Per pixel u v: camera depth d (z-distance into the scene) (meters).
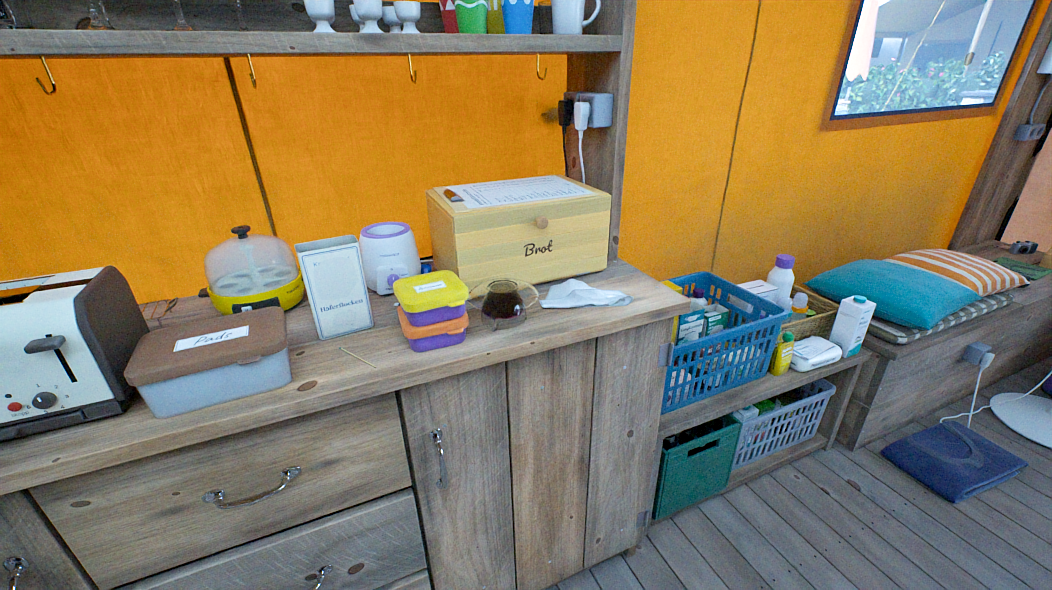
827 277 1.760
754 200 1.737
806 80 1.577
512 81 1.180
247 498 0.716
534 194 1.008
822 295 1.835
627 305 0.949
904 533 1.456
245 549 0.807
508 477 0.996
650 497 1.381
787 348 1.433
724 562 1.381
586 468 1.095
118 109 0.893
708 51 1.367
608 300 0.954
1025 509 1.527
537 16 1.063
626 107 1.009
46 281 0.648
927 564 1.366
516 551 1.115
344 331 0.856
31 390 0.602
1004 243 2.443
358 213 1.168
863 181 1.928
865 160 1.889
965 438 1.756
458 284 0.810
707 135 1.500
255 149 1.013
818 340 1.539
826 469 1.689
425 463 0.883
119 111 0.894
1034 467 1.682
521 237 0.959
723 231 1.734
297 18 0.886
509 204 0.940
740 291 1.499
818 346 1.506
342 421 0.771
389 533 0.919
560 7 0.926
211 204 1.022
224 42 0.690
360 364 0.774
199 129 0.963
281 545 0.823
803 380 1.453
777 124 1.629
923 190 2.170
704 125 1.478
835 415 1.696
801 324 1.530
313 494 0.806
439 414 0.849
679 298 0.973
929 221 2.310
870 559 1.382
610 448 1.102
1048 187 2.348
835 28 1.538
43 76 0.831
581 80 1.111
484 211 0.912
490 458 0.950
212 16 0.835
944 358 1.756
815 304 1.683
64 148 0.881
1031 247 2.287
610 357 0.974
